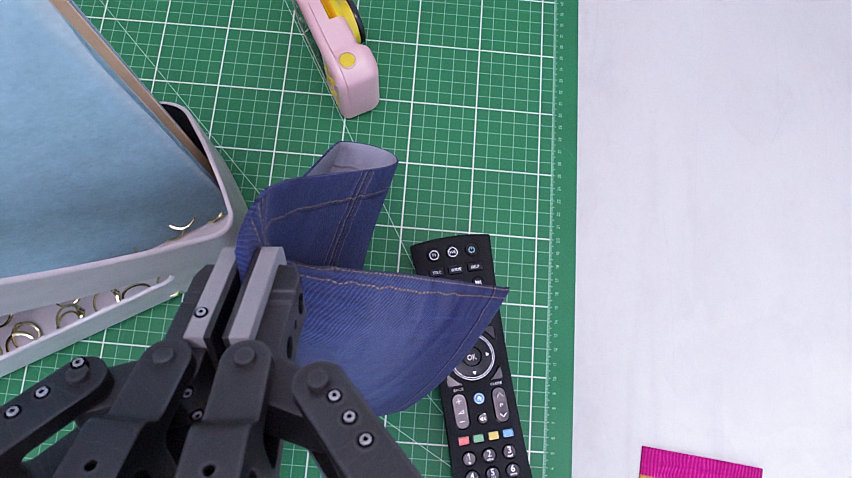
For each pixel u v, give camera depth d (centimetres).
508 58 45.4
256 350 13.4
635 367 40.8
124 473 10.7
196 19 45.0
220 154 42.7
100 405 12.8
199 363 13.7
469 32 45.8
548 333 40.8
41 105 21.5
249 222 16.3
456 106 44.3
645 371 40.8
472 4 46.4
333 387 12.5
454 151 43.5
